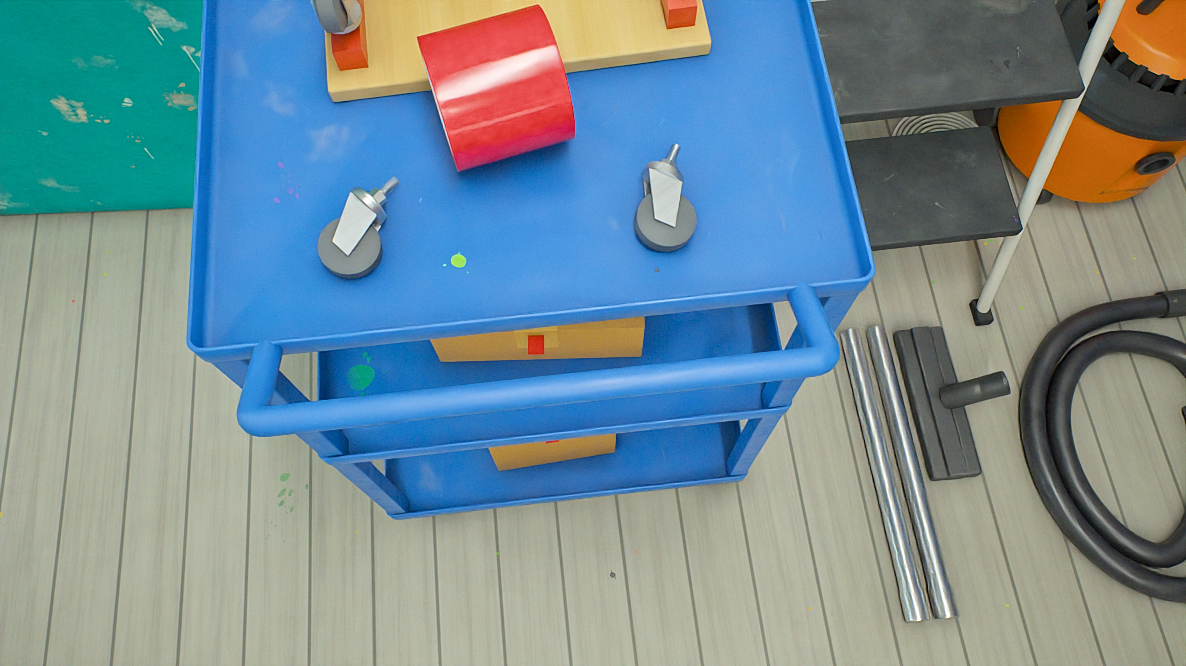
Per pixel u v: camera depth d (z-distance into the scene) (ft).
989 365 5.193
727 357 2.182
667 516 4.908
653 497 4.947
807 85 2.683
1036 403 4.982
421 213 2.547
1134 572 4.654
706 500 4.937
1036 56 4.053
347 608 4.762
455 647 4.683
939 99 3.981
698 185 2.566
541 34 2.316
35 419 5.164
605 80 2.701
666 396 3.526
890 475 4.869
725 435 4.630
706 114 2.652
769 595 4.752
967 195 4.701
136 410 5.173
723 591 4.763
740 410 3.501
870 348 5.194
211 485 5.010
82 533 4.927
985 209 4.670
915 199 4.697
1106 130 4.763
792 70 2.703
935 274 5.404
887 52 4.075
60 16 4.065
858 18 4.146
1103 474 4.959
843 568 4.797
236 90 2.706
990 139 4.819
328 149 2.628
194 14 4.076
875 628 4.687
